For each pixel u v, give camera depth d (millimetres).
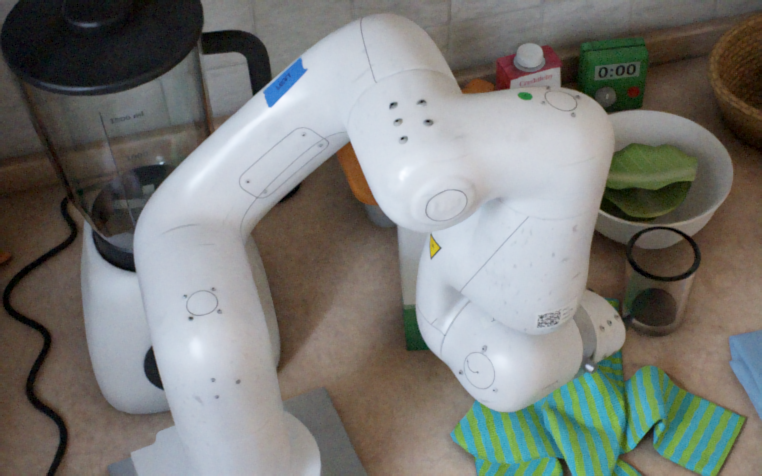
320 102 866
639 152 1265
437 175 769
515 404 966
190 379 844
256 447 920
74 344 1205
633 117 1278
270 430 922
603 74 1341
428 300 972
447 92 802
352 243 1275
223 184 904
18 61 898
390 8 1306
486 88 1325
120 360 1089
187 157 914
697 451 1089
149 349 1083
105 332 1078
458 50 1369
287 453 971
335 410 1126
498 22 1354
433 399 1143
